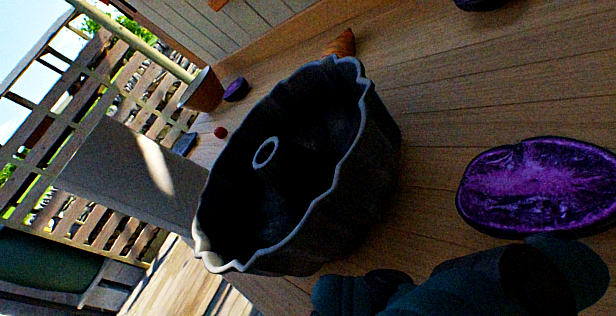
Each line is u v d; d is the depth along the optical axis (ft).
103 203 1.456
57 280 9.397
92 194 1.396
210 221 1.246
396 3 1.692
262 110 1.413
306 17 2.165
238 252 1.162
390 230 0.946
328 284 0.309
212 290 7.097
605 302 0.552
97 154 1.331
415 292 0.167
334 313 0.301
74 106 9.049
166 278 9.162
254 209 1.414
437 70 1.179
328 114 1.373
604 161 0.565
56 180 1.320
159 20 3.225
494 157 0.715
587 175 0.572
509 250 0.172
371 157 0.804
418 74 1.244
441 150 0.971
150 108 10.203
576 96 0.774
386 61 1.457
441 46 1.237
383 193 0.901
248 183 1.455
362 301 0.294
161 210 1.523
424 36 1.352
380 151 0.831
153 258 10.704
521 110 0.856
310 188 1.078
